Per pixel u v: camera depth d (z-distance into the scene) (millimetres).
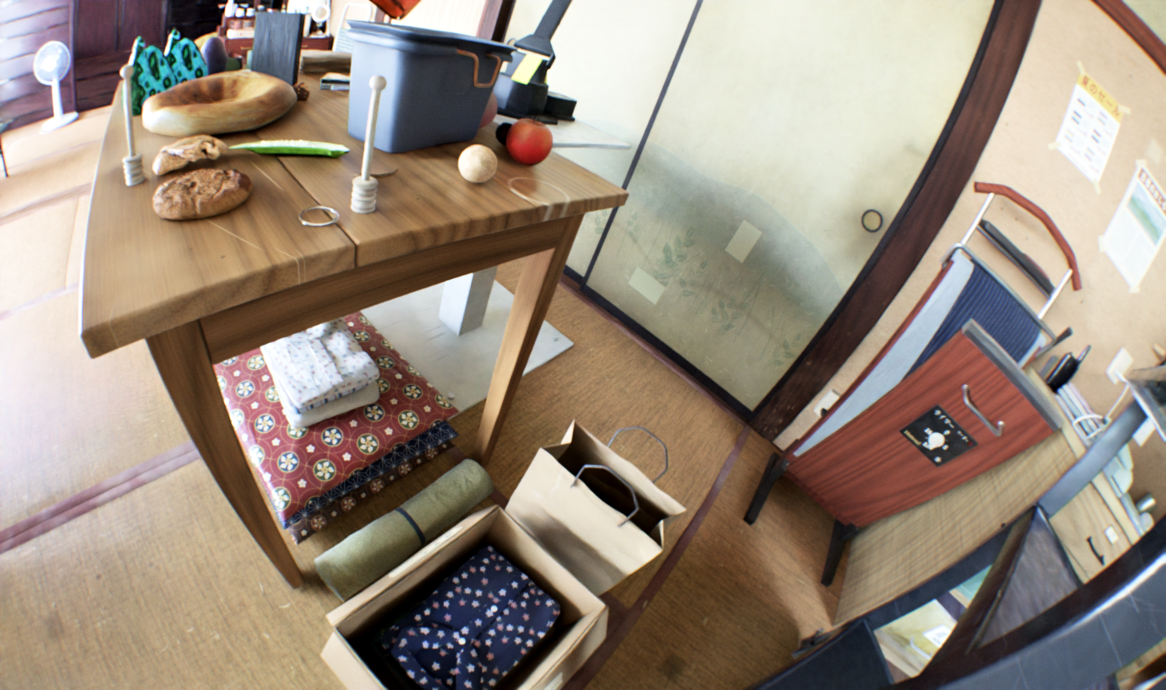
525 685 457
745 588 850
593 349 1422
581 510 648
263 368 752
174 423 726
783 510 1081
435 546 592
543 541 750
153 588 459
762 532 1000
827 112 898
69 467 507
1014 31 414
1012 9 388
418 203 351
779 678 503
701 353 1421
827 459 916
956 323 668
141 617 405
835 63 826
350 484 715
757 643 730
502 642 515
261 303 274
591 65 1349
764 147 1058
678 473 1101
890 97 761
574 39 1347
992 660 102
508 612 557
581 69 1380
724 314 1320
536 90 836
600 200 508
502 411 812
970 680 106
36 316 683
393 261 361
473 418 1055
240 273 218
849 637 583
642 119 1310
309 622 559
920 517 764
